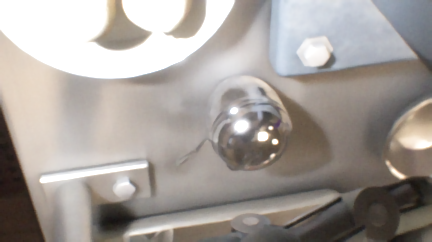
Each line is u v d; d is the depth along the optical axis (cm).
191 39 32.9
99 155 39.7
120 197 41.0
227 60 36.5
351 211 20.0
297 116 40.8
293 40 33.3
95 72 32.7
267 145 34.2
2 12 29.7
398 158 44.2
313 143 42.9
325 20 32.8
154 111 38.1
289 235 19.0
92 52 33.0
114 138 38.9
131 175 40.5
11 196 166.1
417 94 41.6
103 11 28.8
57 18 28.6
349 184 46.7
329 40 33.8
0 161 155.0
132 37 33.7
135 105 37.5
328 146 43.4
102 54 33.1
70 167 39.9
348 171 45.7
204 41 32.6
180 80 36.9
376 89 40.6
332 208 20.5
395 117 42.7
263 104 34.3
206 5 32.4
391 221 20.4
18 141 37.6
